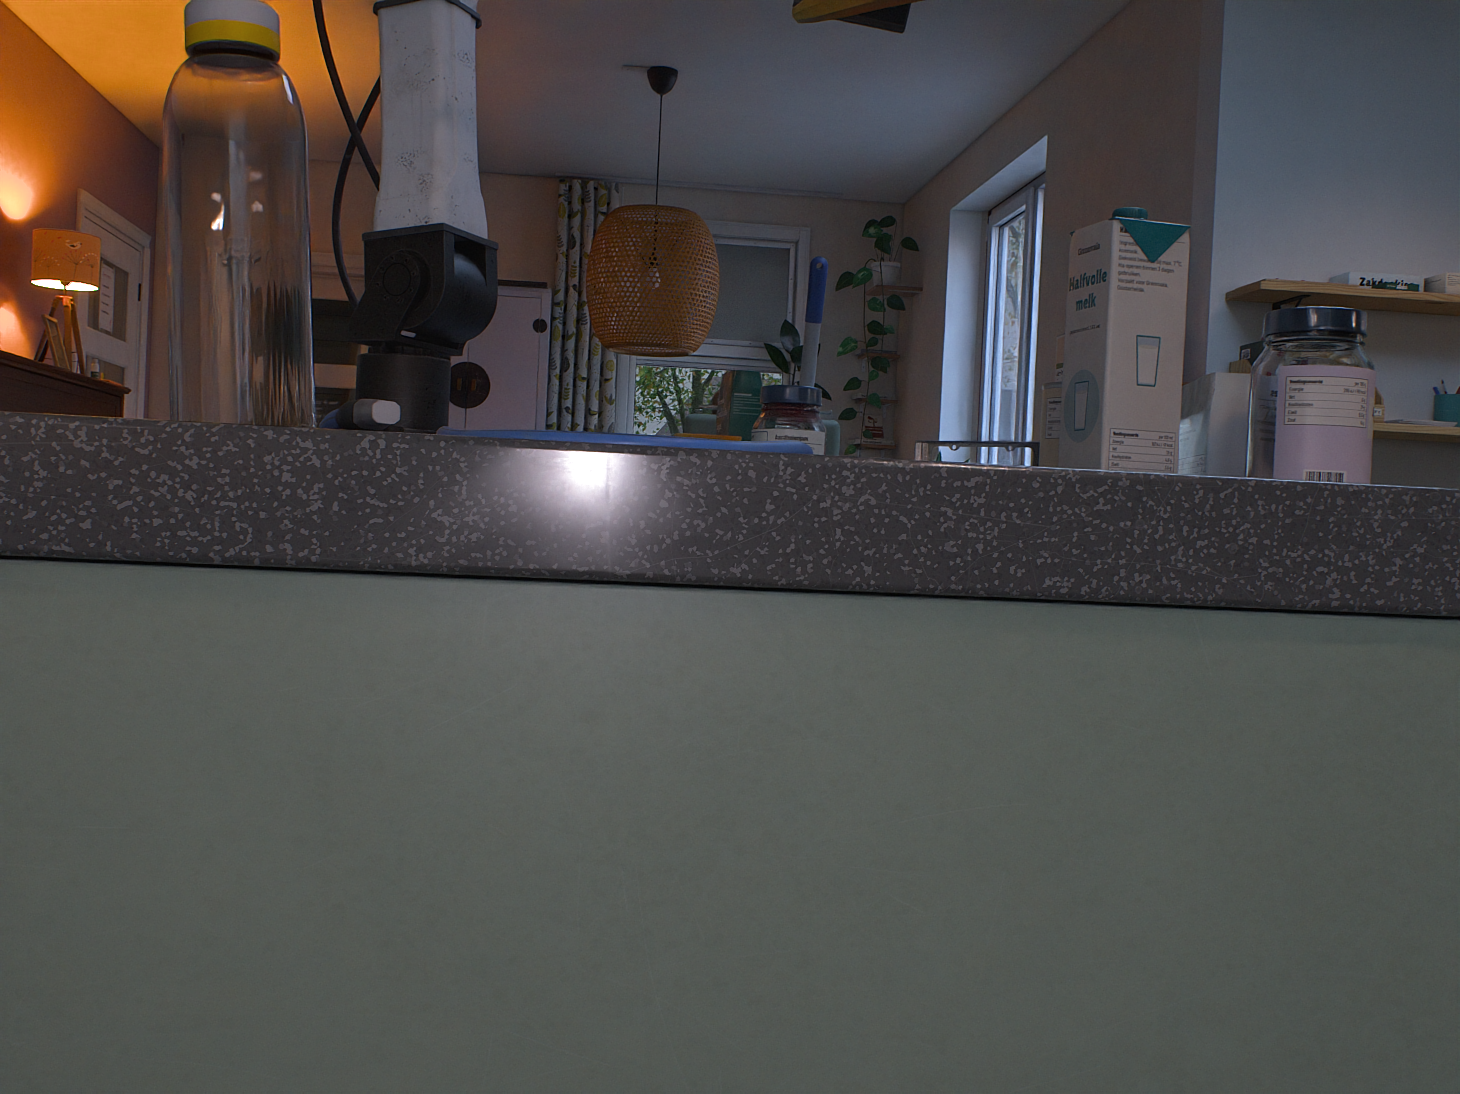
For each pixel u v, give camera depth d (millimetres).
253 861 414
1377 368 4211
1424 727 455
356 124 1053
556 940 424
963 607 437
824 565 426
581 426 7615
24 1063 407
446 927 420
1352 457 1016
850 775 434
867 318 7966
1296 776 450
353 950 417
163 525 405
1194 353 4233
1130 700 443
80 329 6422
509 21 5333
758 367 7969
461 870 421
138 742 410
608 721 425
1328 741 451
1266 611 450
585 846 425
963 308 7026
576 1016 425
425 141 951
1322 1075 453
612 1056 427
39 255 5475
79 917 409
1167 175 4482
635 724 426
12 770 406
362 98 6426
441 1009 421
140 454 403
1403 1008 455
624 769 426
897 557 429
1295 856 450
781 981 432
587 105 6370
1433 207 4223
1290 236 4173
